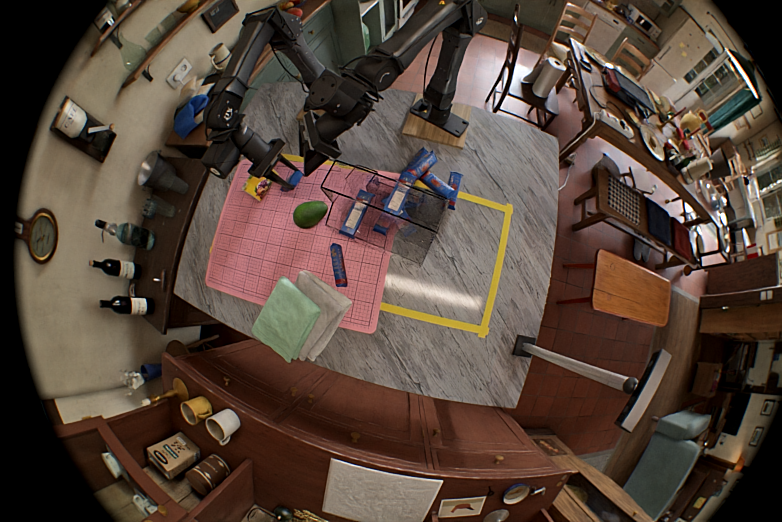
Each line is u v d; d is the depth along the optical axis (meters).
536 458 0.660
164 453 0.333
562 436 1.329
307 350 0.577
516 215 0.673
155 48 0.298
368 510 0.495
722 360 1.330
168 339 0.971
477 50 1.842
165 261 0.676
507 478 0.524
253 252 0.637
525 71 1.263
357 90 0.336
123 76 0.258
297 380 0.958
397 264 0.645
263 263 0.633
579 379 1.403
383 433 0.745
